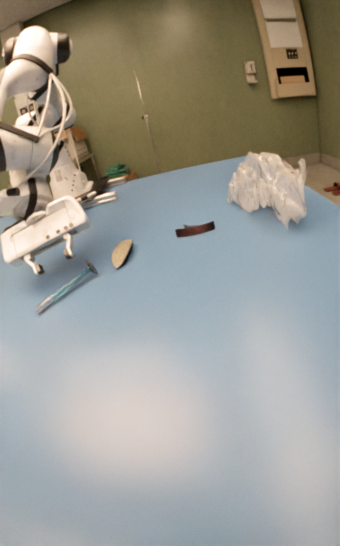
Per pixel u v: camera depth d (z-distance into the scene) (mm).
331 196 2048
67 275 478
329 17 1701
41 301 410
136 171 2924
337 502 81
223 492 119
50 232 436
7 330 344
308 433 148
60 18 2007
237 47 2314
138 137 2743
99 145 2752
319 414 161
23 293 443
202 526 92
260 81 2499
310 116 2689
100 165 2861
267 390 202
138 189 935
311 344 234
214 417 188
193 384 228
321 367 205
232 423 179
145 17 2113
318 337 239
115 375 252
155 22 2149
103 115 2598
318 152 2898
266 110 2657
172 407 206
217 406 199
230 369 235
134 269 453
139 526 95
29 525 78
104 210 801
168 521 99
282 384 203
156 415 200
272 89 2488
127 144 2771
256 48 2317
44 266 533
